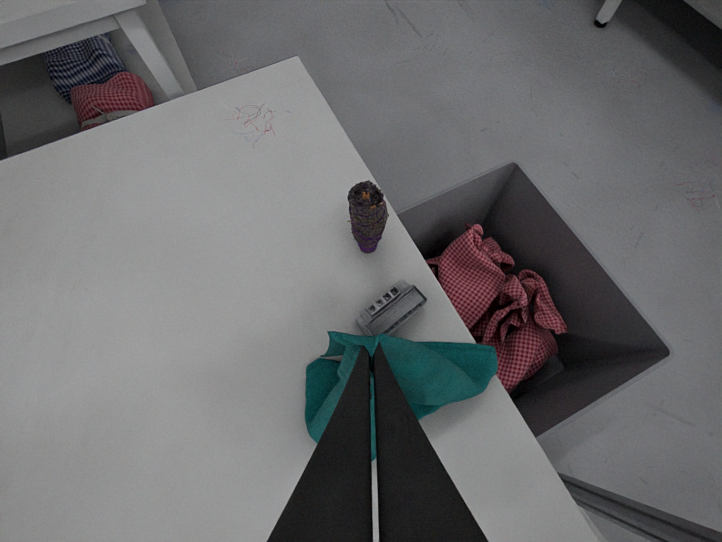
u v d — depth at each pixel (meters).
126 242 0.477
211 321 0.435
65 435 0.389
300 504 0.103
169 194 0.505
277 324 0.433
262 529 0.355
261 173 0.517
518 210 1.011
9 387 0.409
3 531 0.357
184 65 1.323
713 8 1.395
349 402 0.140
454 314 0.435
